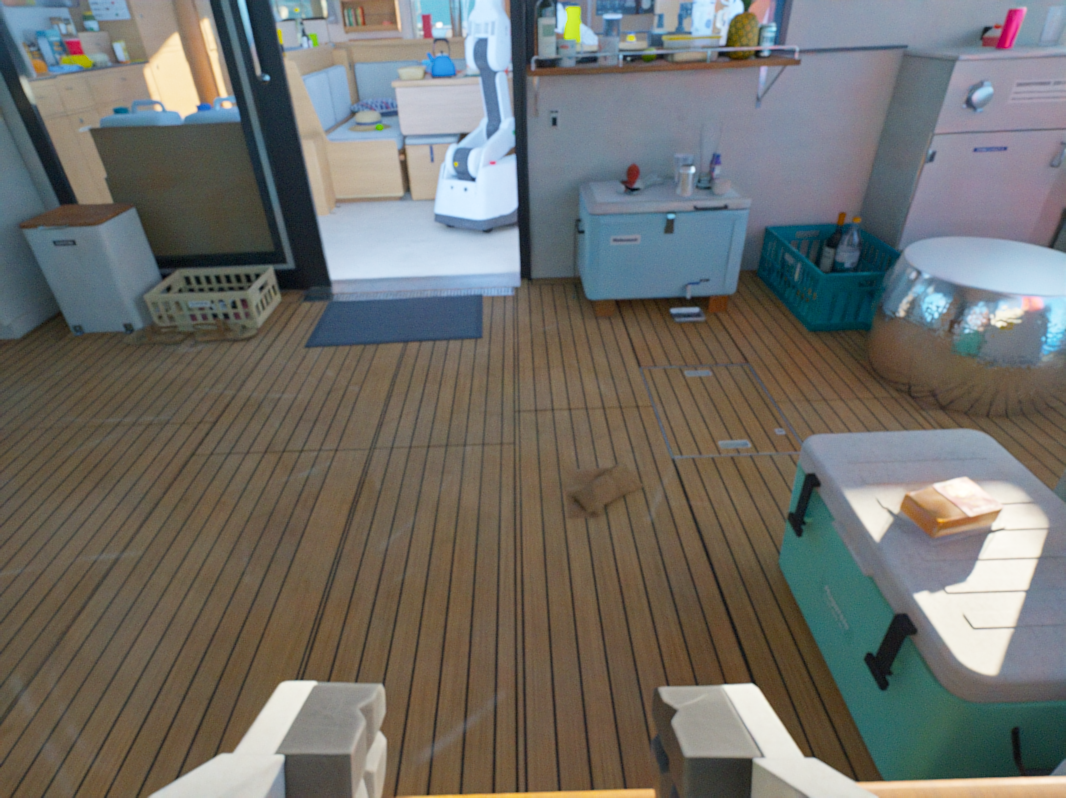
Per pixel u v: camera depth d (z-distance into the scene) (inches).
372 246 134.52
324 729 3.01
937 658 32.71
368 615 51.76
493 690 45.69
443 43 190.86
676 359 87.23
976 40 95.14
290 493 65.41
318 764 2.84
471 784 40.18
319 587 54.44
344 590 54.10
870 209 106.21
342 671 47.41
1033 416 72.73
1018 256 74.97
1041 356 66.98
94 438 75.37
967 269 72.03
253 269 106.91
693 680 45.85
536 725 43.35
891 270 78.67
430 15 188.42
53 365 92.09
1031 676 30.80
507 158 138.72
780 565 53.95
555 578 54.47
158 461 70.97
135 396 83.58
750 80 97.65
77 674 47.92
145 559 58.01
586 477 65.61
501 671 46.98
